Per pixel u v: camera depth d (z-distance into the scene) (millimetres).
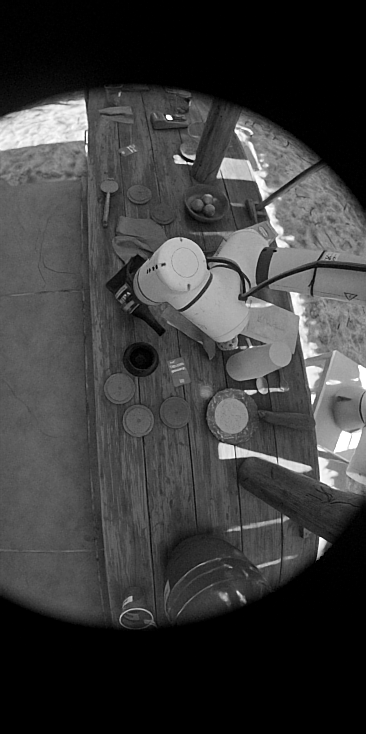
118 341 761
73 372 1636
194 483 687
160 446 705
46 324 1695
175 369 749
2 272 1763
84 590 1362
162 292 460
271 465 599
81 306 1729
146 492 680
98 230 837
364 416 726
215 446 709
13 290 1737
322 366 1702
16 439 1540
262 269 454
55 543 1420
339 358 897
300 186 2053
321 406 857
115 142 930
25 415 1571
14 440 1538
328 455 989
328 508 357
